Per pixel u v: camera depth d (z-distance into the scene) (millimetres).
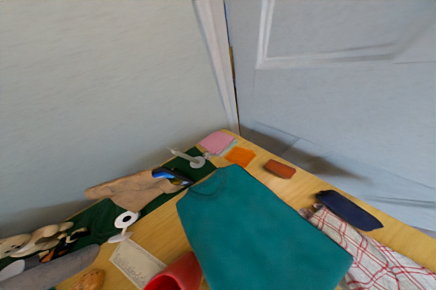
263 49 240
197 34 232
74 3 140
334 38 160
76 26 152
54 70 169
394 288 147
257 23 205
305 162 458
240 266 174
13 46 139
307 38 180
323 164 391
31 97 175
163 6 180
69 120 221
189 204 270
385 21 125
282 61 230
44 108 192
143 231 299
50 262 232
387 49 135
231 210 234
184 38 225
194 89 324
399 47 128
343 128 236
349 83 176
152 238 281
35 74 162
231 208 237
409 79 135
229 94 404
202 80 316
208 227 224
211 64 292
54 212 378
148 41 200
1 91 157
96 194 251
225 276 171
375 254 166
